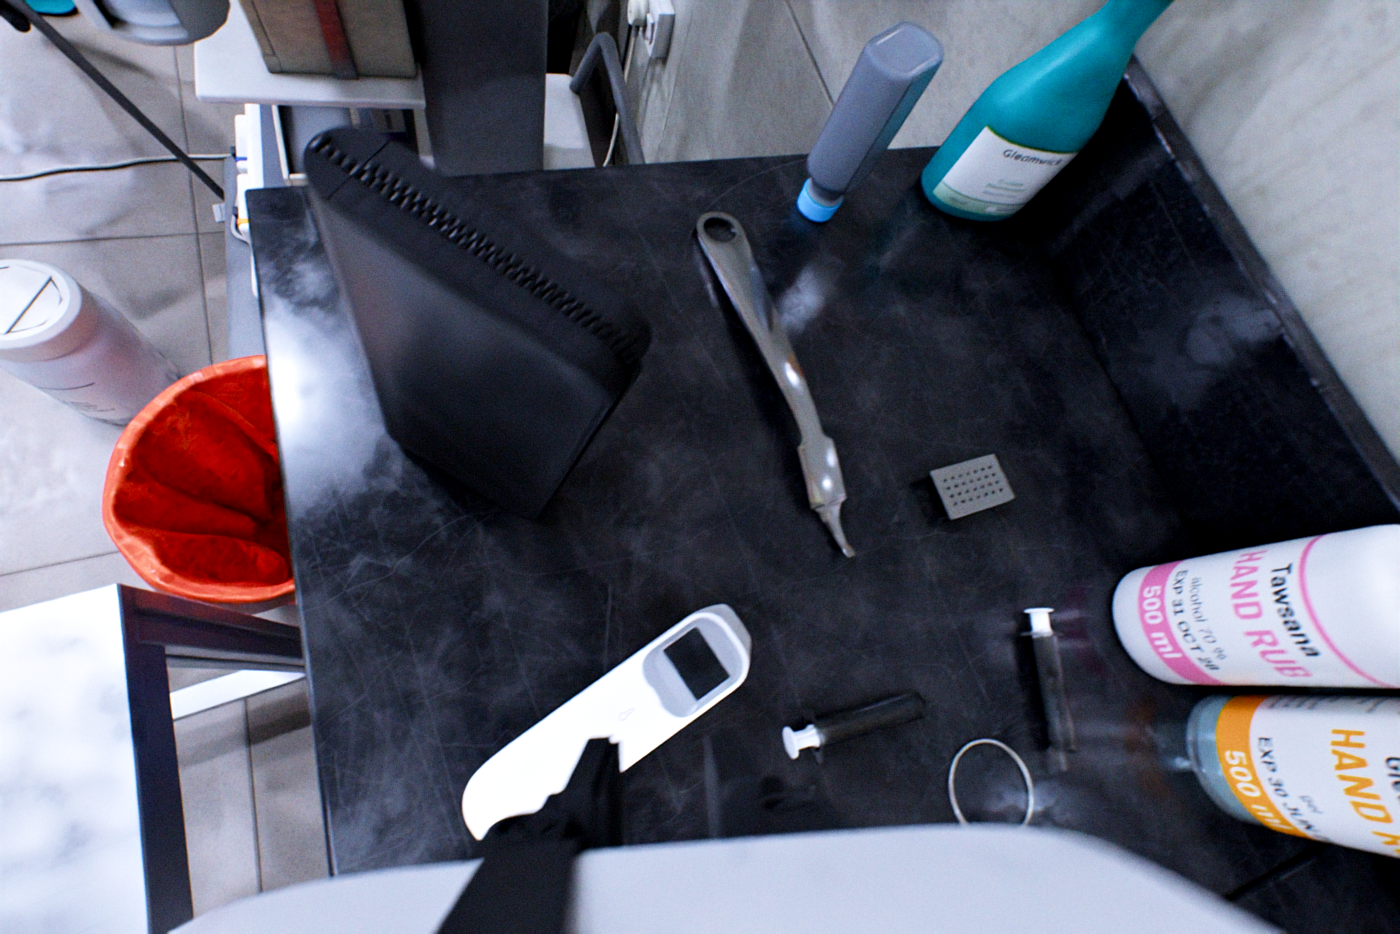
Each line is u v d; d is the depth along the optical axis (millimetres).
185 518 801
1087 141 421
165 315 1160
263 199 358
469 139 834
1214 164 394
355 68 687
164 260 1193
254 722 984
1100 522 416
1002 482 395
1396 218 329
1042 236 488
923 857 61
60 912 367
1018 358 448
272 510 1016
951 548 384
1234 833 363
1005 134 410
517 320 154
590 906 53
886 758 332
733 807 104
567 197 406
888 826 321
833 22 698
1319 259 358
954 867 58
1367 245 340
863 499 381
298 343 335
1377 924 364
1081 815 346
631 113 909
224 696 872
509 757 271
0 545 989
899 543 377
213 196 1258
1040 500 411
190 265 1201
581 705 277
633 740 275
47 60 1275
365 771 278
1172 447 429
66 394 958
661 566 339
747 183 445
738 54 902
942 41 566
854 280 437
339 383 333
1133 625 377
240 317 1005
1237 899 351
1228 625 327
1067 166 458
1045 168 433
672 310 395
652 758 306
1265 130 369
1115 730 368
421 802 279
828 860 61
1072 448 432
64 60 1283
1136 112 409
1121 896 52
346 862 266
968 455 410
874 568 367
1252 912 350
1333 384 353
